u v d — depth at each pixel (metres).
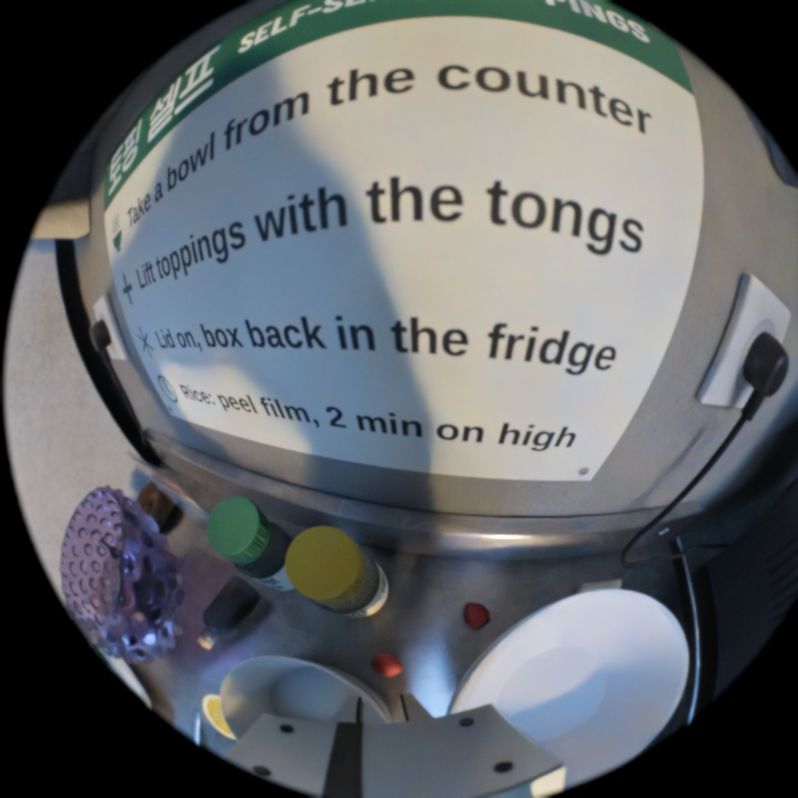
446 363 0.117
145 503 0.199
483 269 0.089
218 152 0.059
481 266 0.089
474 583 0.209
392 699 0.106
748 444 0.119
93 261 0.086
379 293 0.101
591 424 0.127
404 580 0.213
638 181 0.054
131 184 0.051
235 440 0.203
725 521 0.180
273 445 0.185
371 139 0.063
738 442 0.120
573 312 0.093
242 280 0.102
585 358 0.104
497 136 0.058
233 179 0.070
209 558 0.191
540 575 0.208
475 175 0.069
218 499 0.263
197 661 0.074
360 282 0.099
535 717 0.069
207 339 0.128
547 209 0.071
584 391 0.115
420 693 0.113
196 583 0.158
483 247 0.084
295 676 0.109
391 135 0.062
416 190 0.075
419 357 0.117
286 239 0.089
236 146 0.059
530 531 0.188
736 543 0.103
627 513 0.186
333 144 0.064
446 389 0.126
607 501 0.181
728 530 0.165
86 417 0.144
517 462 0.153
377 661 0.129
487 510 0.202
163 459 0.279
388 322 0.108
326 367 0.128
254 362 0.133
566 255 0.080
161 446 0.239
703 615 0.089
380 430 0.151
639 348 0.095
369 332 0.112
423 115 0.056
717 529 0.177
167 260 0.094
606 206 0.065
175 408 0.192
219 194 0.073
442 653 0.149
